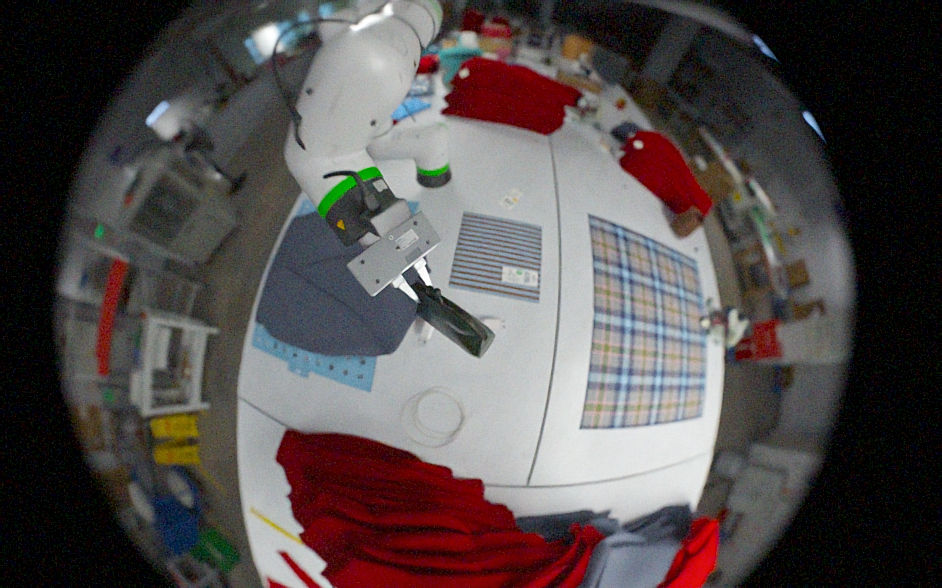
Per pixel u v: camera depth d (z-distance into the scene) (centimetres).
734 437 107.2
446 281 67.5
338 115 13.1
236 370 142.4
